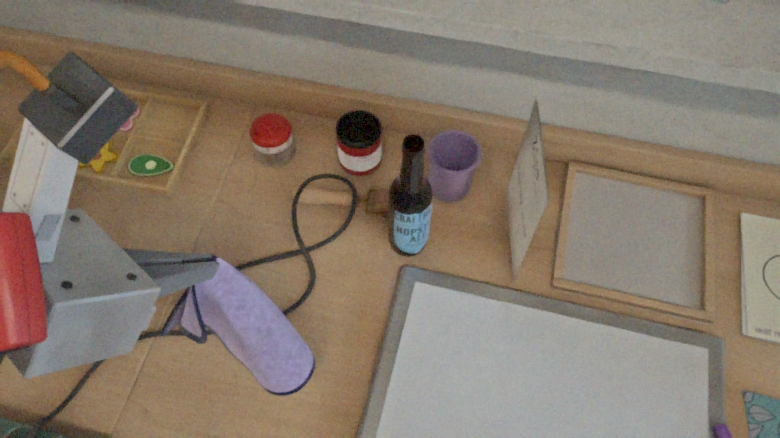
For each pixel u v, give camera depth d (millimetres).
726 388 779
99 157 946
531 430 732
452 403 748
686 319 825
